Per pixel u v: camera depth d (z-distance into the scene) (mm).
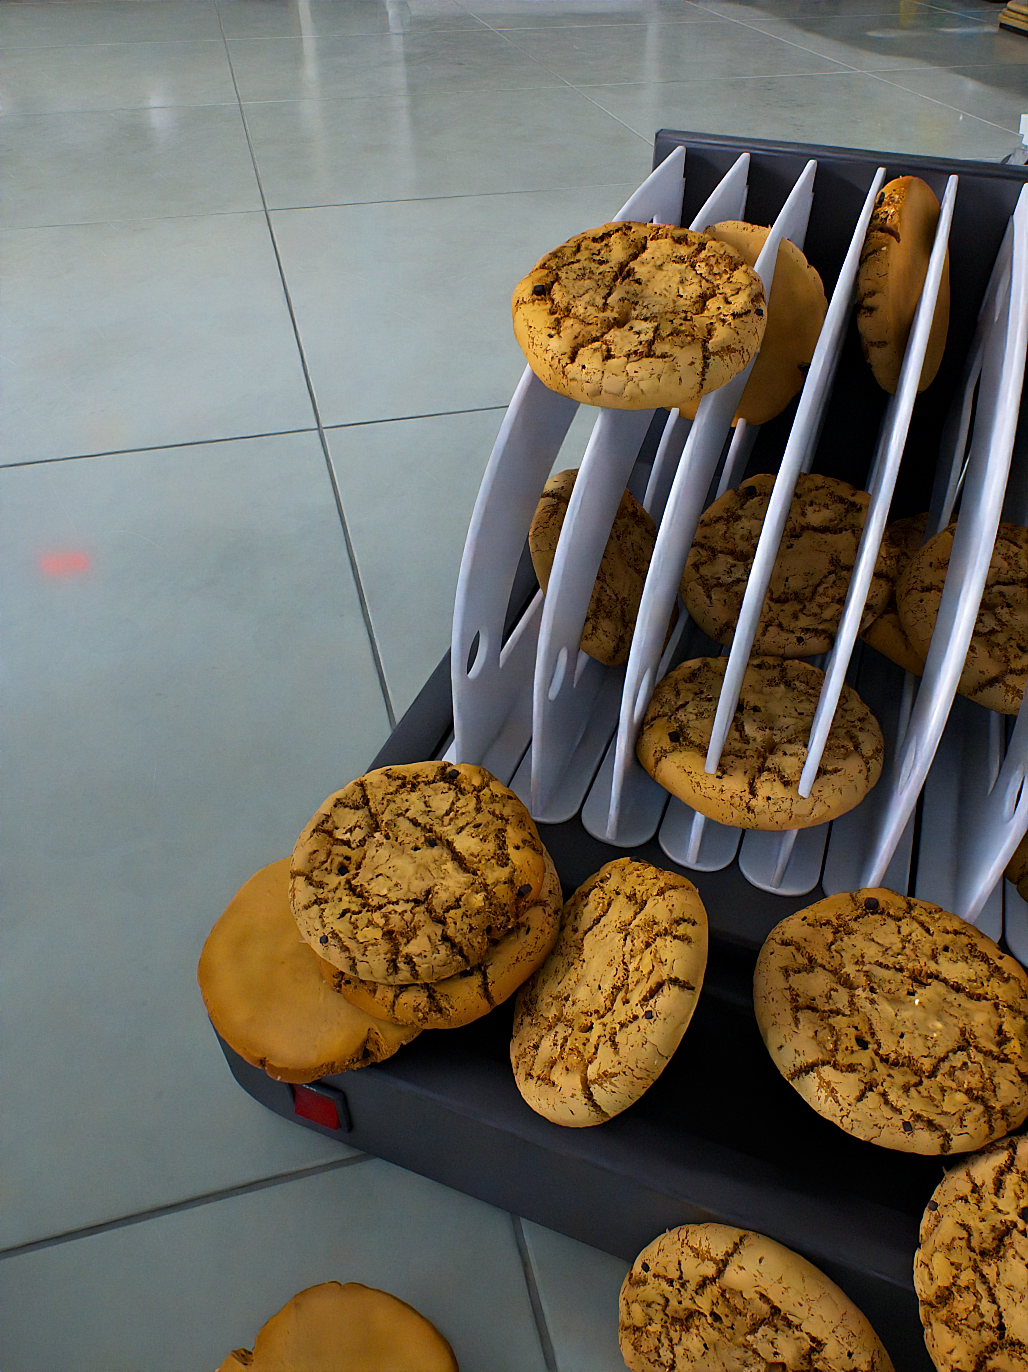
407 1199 368
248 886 355
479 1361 331
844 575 375
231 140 1488
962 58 2012
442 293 1039
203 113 1611
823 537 385
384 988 311
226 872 479
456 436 807
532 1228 361
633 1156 306
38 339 942
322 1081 343
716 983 351
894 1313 294
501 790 340
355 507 726
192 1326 337
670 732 340
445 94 1730
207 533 699
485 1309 342
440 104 1673
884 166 437
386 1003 310
